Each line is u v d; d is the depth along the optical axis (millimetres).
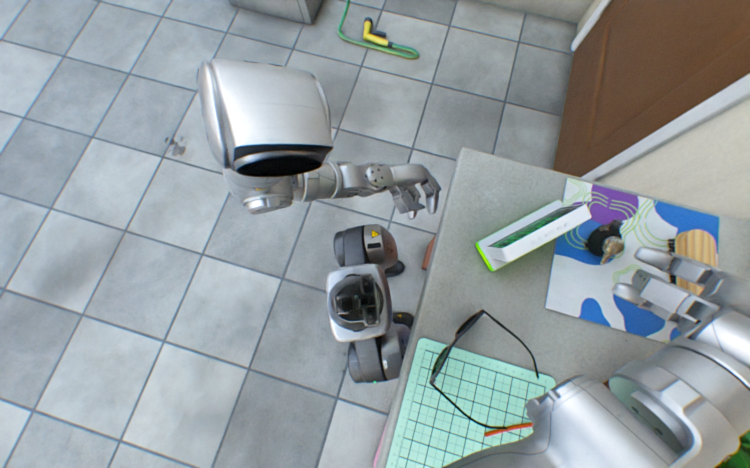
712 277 315
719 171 582
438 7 1579
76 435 1116
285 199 355
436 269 462
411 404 415
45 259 1269
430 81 1473
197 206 1324
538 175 498
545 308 448
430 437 406
